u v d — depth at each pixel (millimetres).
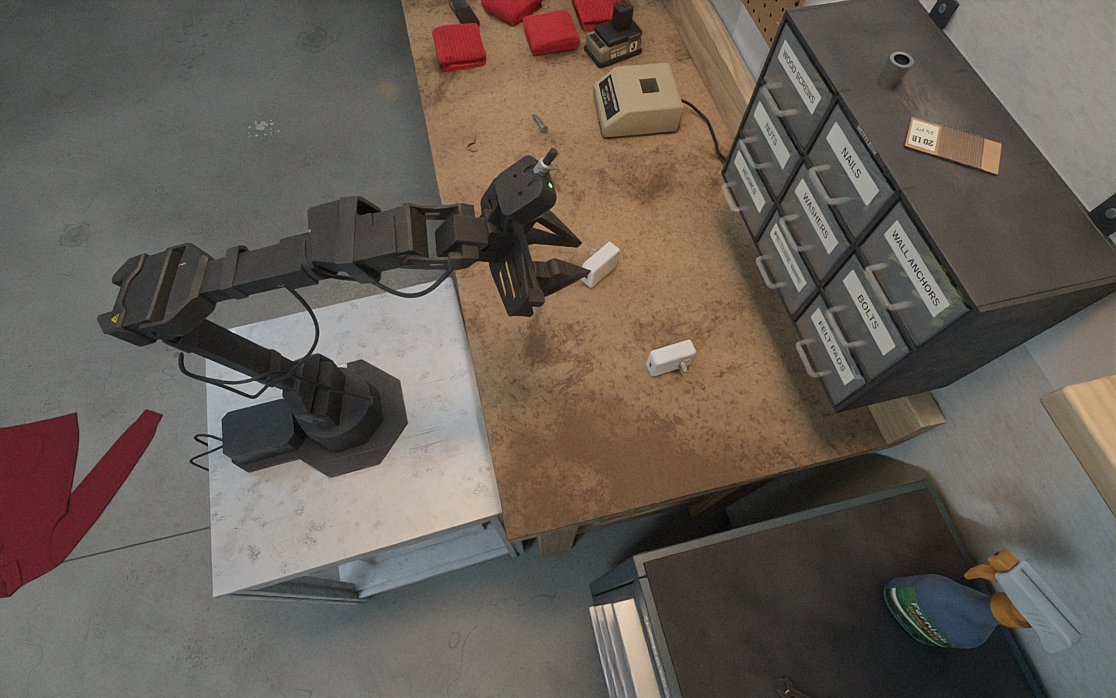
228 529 913
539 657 1501
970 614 589
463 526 951
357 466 951
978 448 723
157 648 1494
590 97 1138
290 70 2444
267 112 2335
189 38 2521
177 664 1479
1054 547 647
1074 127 535
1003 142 571
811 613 706
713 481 809
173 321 573
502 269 585
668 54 1197
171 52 2480
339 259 523
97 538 1609
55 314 1915
